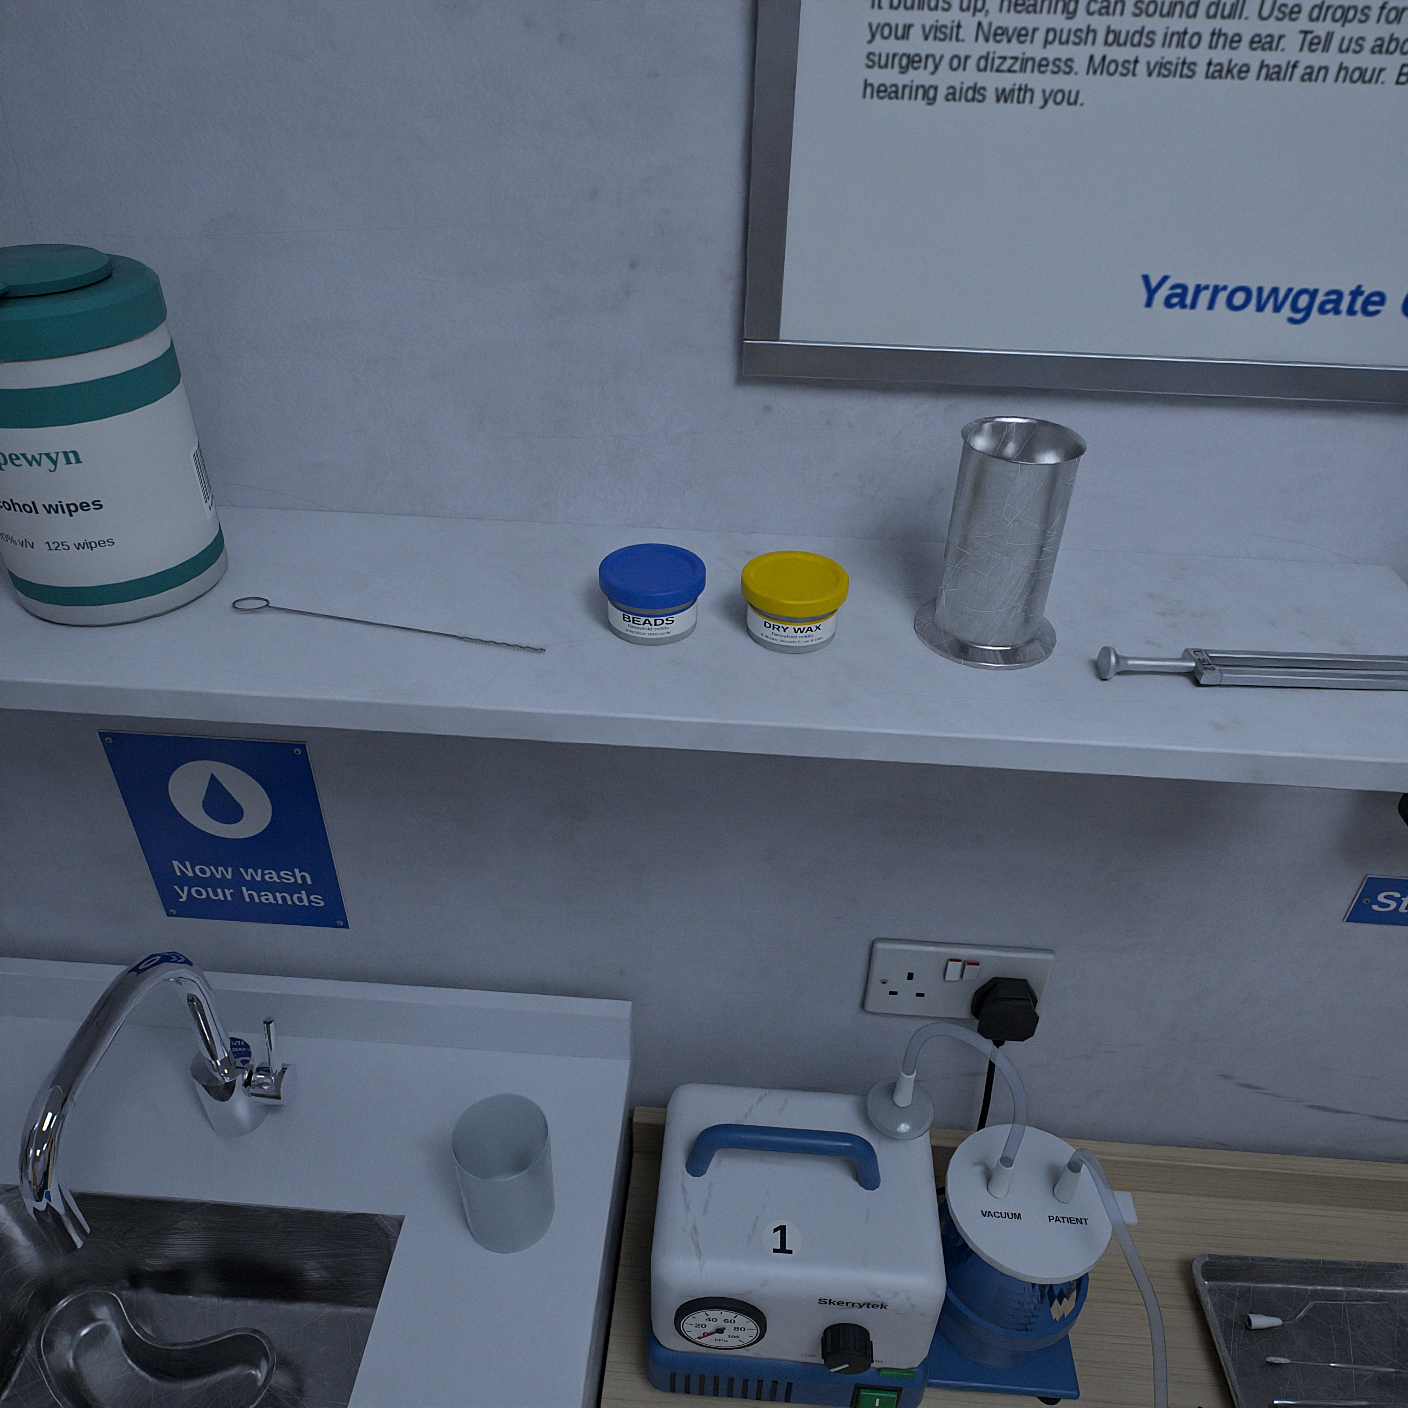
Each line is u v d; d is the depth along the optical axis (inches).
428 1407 28.69
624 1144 39.15
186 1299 36.43
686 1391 33.03
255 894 35.68
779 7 20.17
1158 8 19.92
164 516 22.21
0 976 37.18
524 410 25.53
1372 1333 35.98
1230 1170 38.70
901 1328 30.22
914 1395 32.32
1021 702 21.26
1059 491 20.46
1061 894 33.30
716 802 32.13
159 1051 37.42
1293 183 21.41
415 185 22.84
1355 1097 37.91
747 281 23.05
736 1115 33.45
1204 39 20.15
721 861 33.50
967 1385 33.72
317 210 23.27
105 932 37.46
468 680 21.47
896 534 26.71
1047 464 19.91
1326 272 22.31
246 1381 34.42
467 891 35.04
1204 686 21.84
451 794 32.67
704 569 22.55
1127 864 32.41
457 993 36.75
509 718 20.88
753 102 21.52
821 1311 29.98
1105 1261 37.77
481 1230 32.57
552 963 36.78
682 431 25.56
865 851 32.84
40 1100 25.30
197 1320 35.91
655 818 32.66
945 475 25.74
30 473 20.60
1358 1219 39.21
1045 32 20.25
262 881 35.30
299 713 21.17
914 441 25.31
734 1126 30.93
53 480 20.71
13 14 21.53
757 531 26.92
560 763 31.68
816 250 22.74
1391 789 20.40
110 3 21.31
